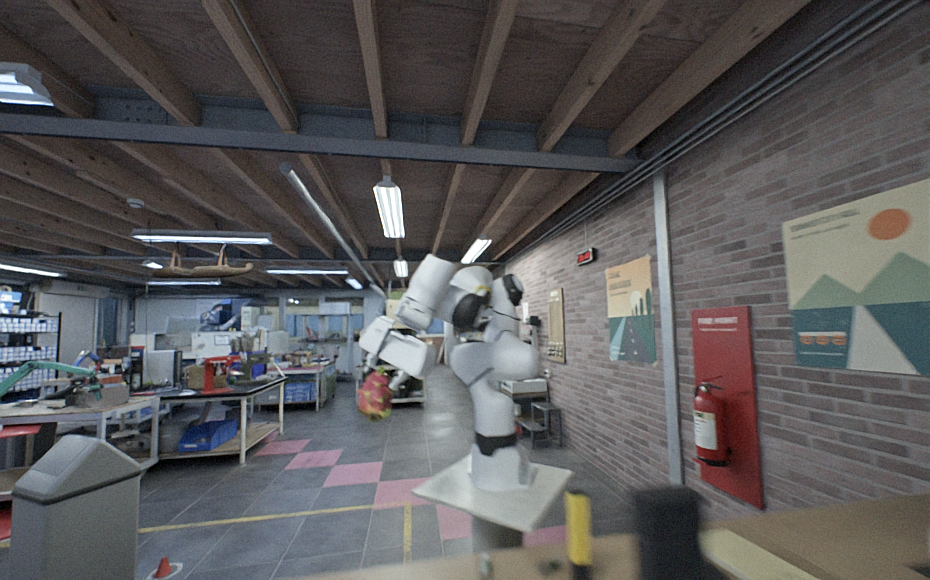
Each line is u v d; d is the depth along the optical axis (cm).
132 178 313.7
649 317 261.9
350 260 607.9
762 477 179.1
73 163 258.6
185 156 287.9
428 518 251.7
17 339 649.4
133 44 167.0
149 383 417.0
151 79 178.5
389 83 207.7
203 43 176.5
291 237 538.3
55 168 303.1
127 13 159.3
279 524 247.7
